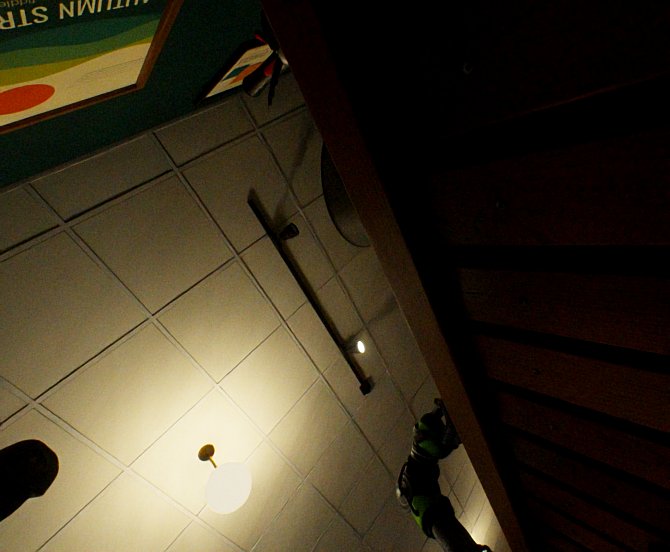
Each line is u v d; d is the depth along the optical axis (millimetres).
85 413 1668
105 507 1758
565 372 196
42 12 533
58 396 1592
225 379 2146
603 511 264
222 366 2130
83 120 1133
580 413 213
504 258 182
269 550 2489
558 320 175
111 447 1755
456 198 168
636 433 191
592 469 239
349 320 2862
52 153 1311
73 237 1579
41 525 1587
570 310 166
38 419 1550
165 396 1914
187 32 894
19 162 1213
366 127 160
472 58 125
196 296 1987
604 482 240
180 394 1969
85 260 1620
